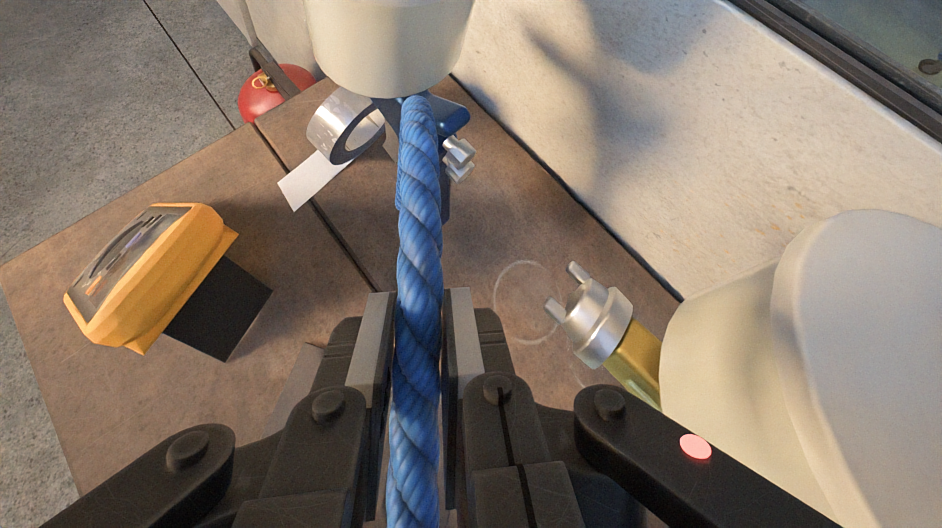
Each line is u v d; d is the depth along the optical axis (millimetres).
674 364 186
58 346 371
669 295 493
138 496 59
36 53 1381
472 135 573
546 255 495
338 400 74
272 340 401
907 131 270
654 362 235
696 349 176
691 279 478
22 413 895
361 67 234
